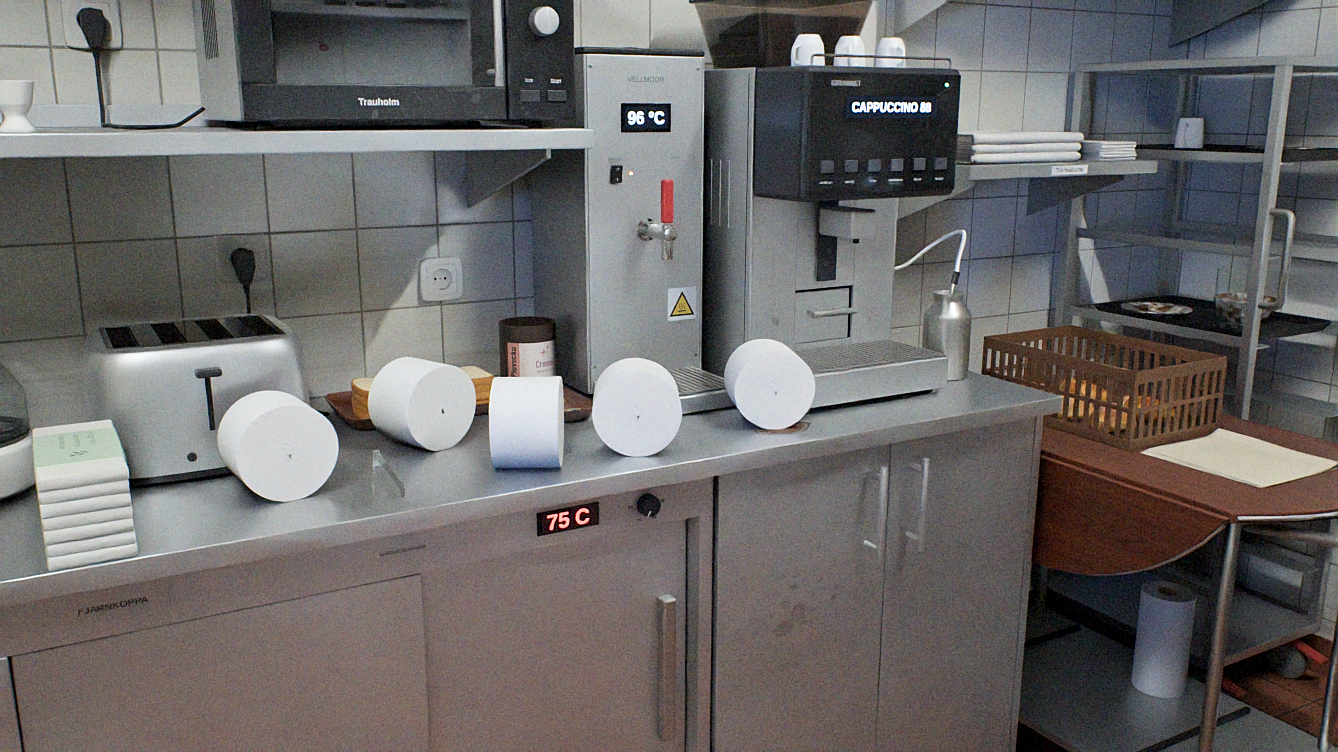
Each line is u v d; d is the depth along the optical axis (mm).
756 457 1730
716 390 1944
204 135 1470
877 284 2158
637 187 1982
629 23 2188
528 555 1658
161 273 1862
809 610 1904
